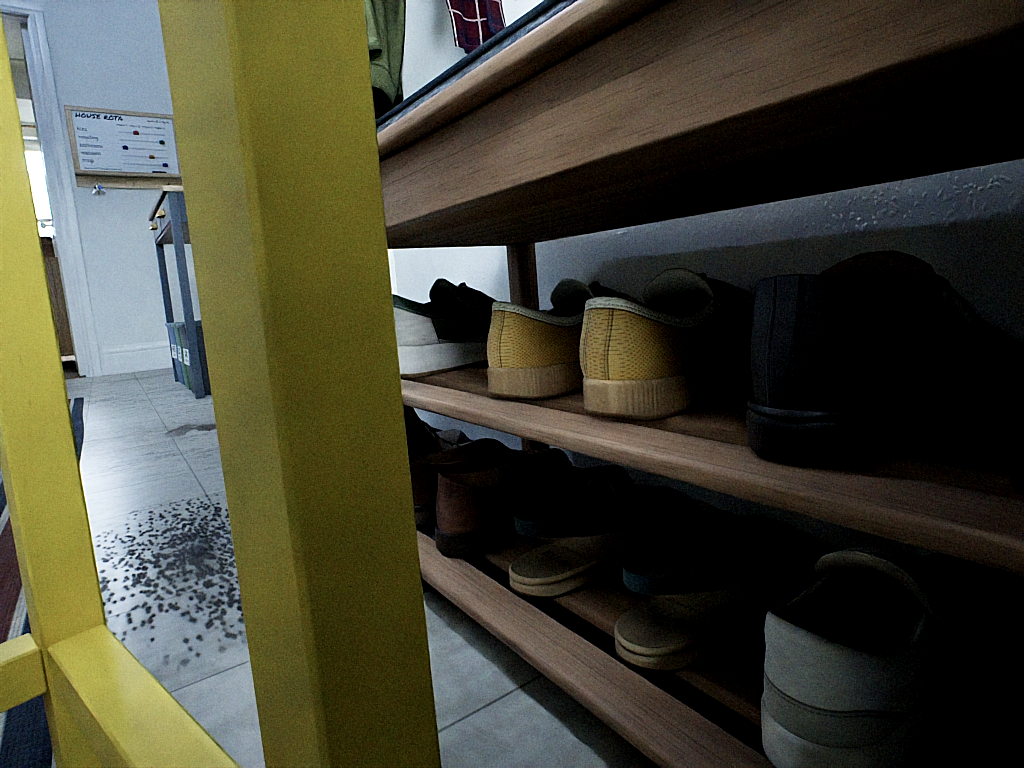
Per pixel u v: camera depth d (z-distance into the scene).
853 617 0.419
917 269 0.314
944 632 0.353
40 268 0.350
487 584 0.556
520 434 0.418
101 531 0.921
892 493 0.238
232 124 0.115
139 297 3.592
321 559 0.127
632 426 0.380
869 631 0.405
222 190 0.121
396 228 0.565
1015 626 0.373
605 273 0.870
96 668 0.329
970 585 0.371
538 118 0.357
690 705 0.454
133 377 3.258
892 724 0.304
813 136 0.308
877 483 0.250
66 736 0.365
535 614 0.498
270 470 0.125
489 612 0.507
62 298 4.064
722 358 0.424
